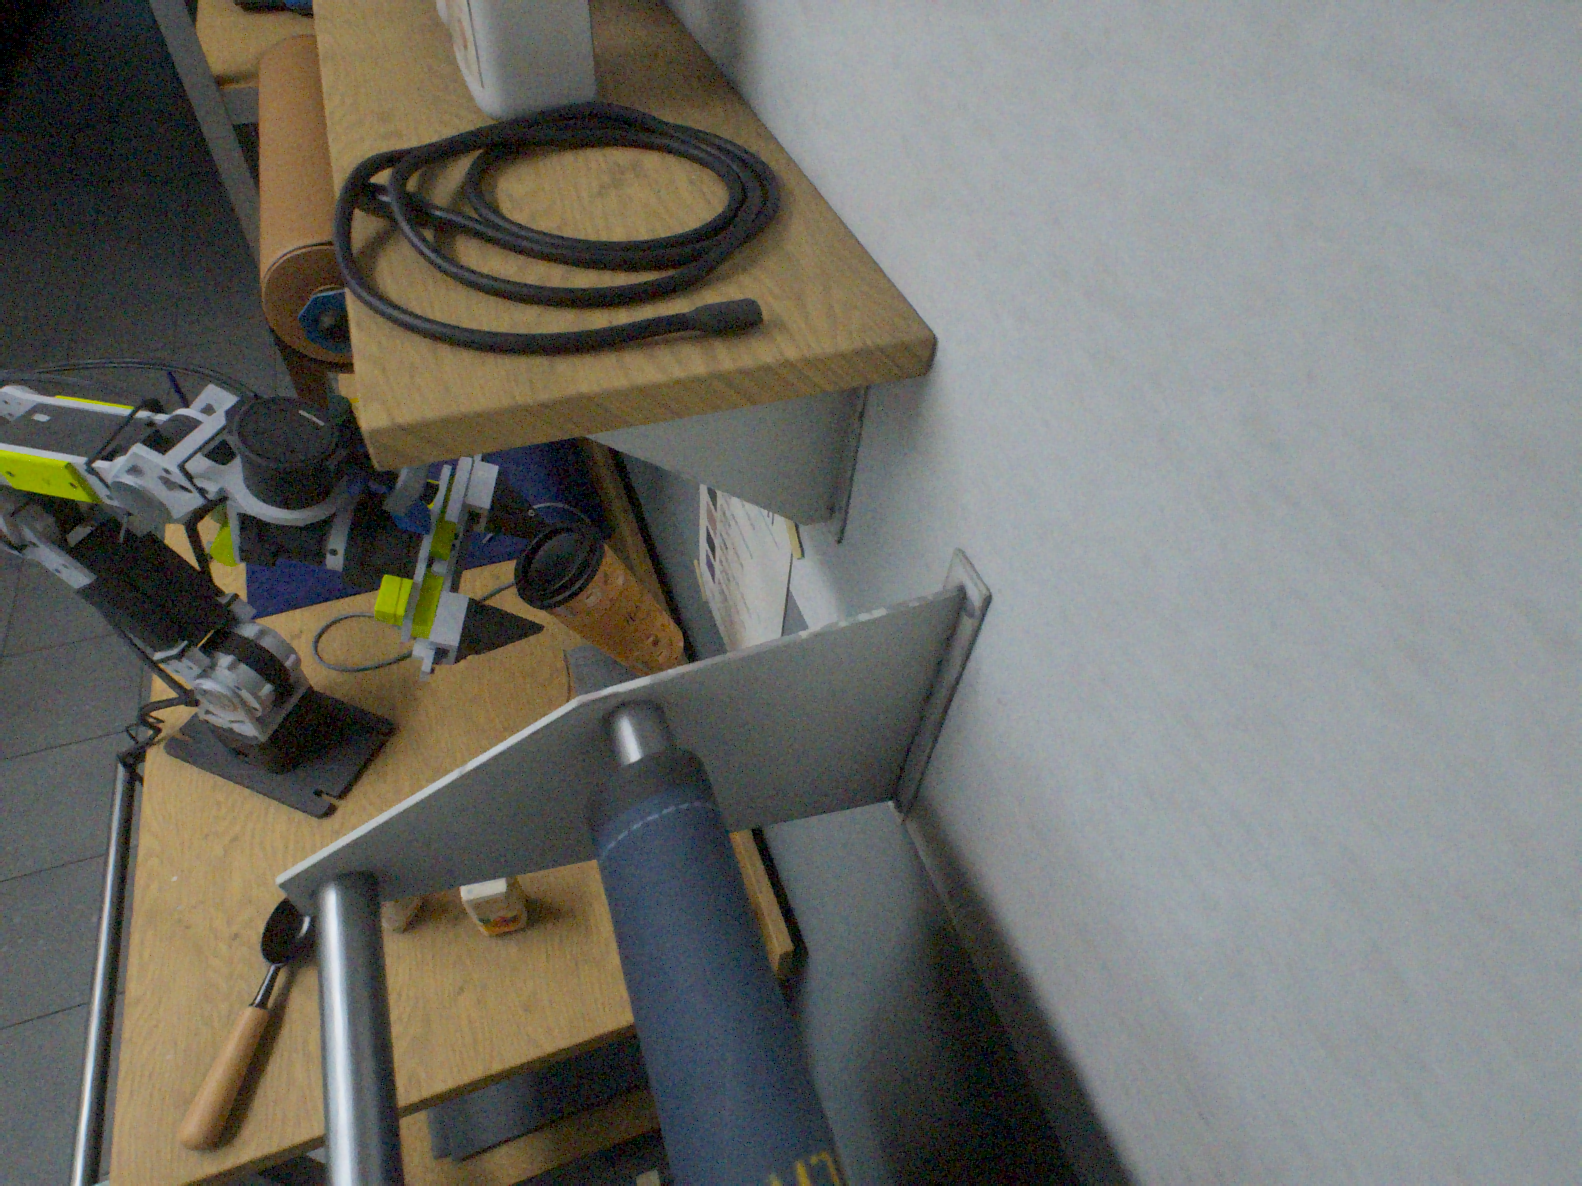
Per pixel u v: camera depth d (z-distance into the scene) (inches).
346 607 44.42
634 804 12.50
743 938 11.35
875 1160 31.14
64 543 33.54
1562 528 6.41
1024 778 14.78
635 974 11.59
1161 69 8.85
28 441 26.04
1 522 28.58
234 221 133.14
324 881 14.57
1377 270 7.26
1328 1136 10.02
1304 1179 10.55
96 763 75.47
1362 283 7.41
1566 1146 7.43
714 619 36.23
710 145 17.38
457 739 40.01
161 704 35.03
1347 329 7.62
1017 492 13.03
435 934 34.45
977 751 16.21
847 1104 33.37
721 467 17.80
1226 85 8.20
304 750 38.40
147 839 36.15
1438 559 7.33
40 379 27.18
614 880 12.25
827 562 21.61
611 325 13.72
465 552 27.73
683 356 13.32
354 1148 12.17
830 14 15.11
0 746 75.90
